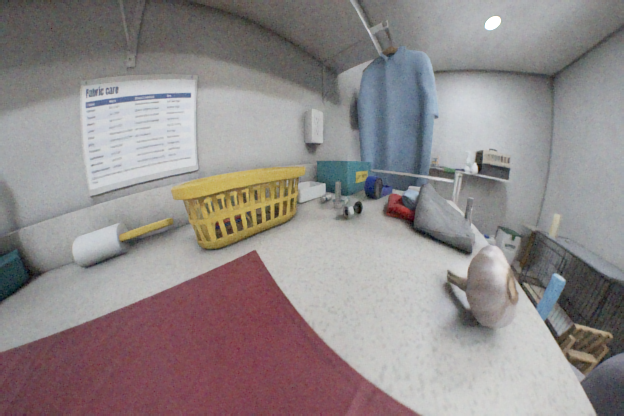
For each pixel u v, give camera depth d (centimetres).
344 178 42.9
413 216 22.5
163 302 5.7
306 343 6.9
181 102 16.9
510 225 70.6
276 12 23.7
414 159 56.5
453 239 13.2
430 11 53.9
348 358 5.9
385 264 13.7
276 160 42.7
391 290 10.3
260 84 33.0
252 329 7.2
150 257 9.3
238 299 9.2
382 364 5.2
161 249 11.7
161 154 15.3
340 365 5.6
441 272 10.4
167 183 17.6
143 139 11.2
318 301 10.2
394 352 5.6
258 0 18.5
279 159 43.6
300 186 47.6
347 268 13.8
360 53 42.5
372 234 20.3
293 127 46.0
